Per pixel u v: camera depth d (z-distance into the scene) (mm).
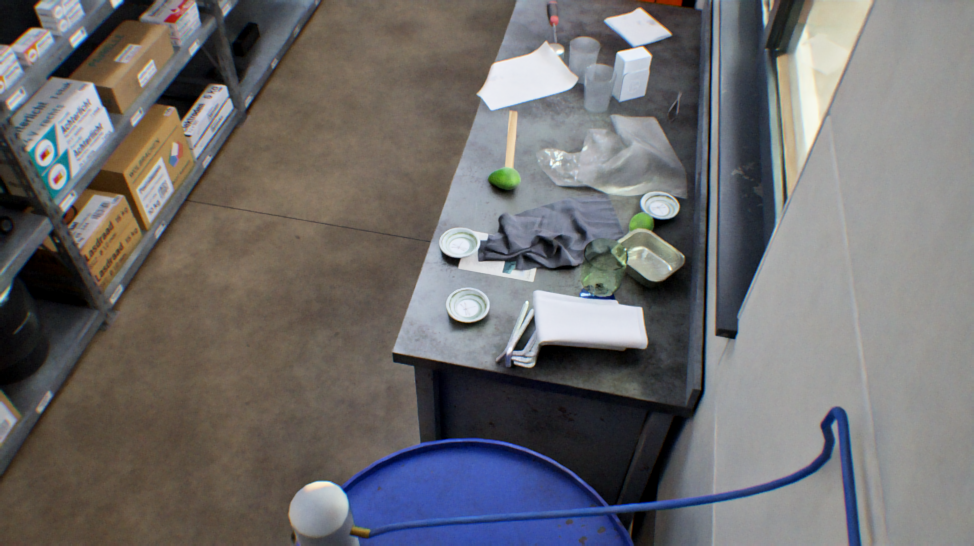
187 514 2332
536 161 2078
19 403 2466
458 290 1743
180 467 2433
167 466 2434
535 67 2367
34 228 2336
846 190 886
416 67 3905
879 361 709
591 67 2376
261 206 3218
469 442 1378
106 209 2749
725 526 1178
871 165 818
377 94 3747
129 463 2437
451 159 3443
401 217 3195
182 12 2970
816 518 798
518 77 2330
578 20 2554
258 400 2603
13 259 2254
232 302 2878
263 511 2346
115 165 2786
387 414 2581
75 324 2681
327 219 3177
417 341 1676
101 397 2593
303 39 4051
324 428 2540
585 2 2632
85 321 2691
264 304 2876
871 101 850
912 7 771
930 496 569
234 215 3180
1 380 2484
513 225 1882
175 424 2534
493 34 4124
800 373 942
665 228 1923
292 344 2760
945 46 678
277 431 2528
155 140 2921
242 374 2670
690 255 1864
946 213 624
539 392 1790
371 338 2786
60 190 2439
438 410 1909
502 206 1960
